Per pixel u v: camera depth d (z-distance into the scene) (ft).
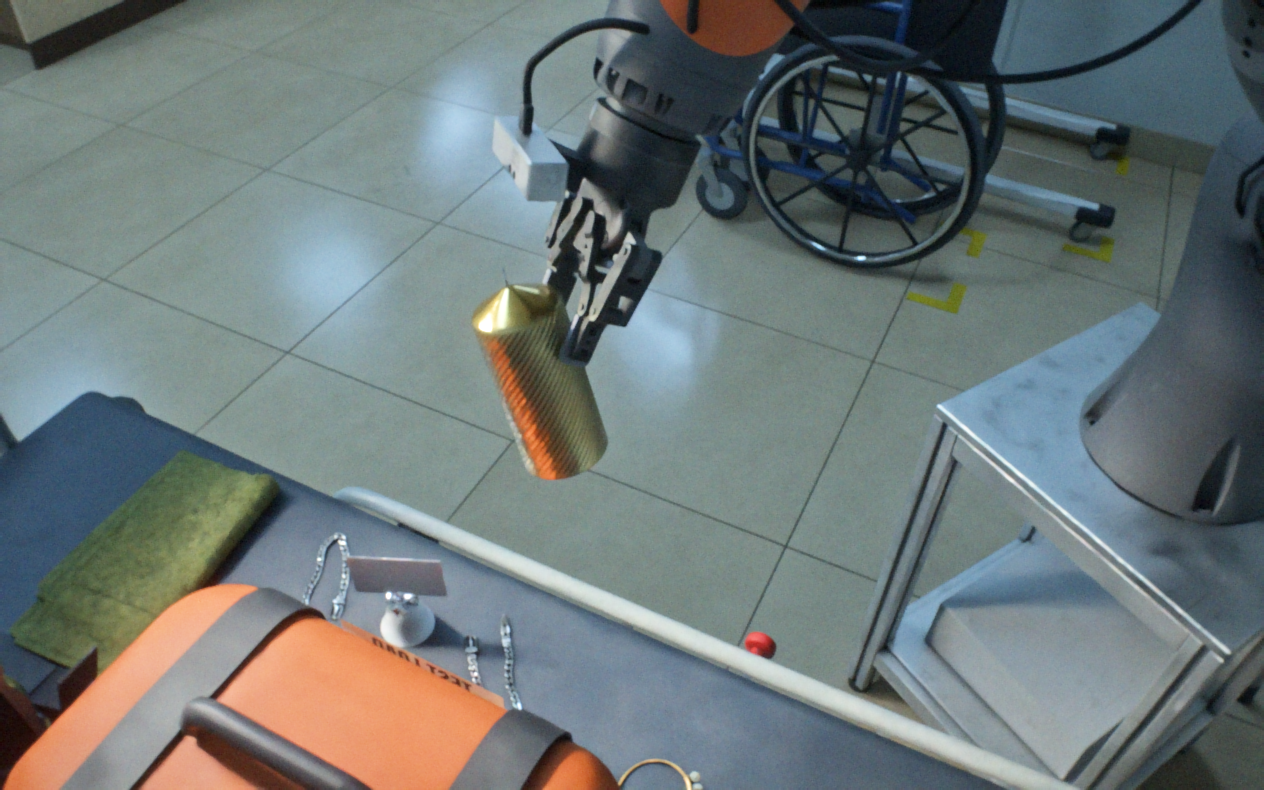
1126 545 3.345
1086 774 3.834
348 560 2.812
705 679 2.928
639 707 2.854
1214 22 8.661
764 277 7.996
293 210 8.538
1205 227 3.132
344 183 8.886
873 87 7.068
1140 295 7.990
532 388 2.205
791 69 7.204
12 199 8.588
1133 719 3.502
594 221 2.075
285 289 7.703
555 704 2.853
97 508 3.334
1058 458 3.646
